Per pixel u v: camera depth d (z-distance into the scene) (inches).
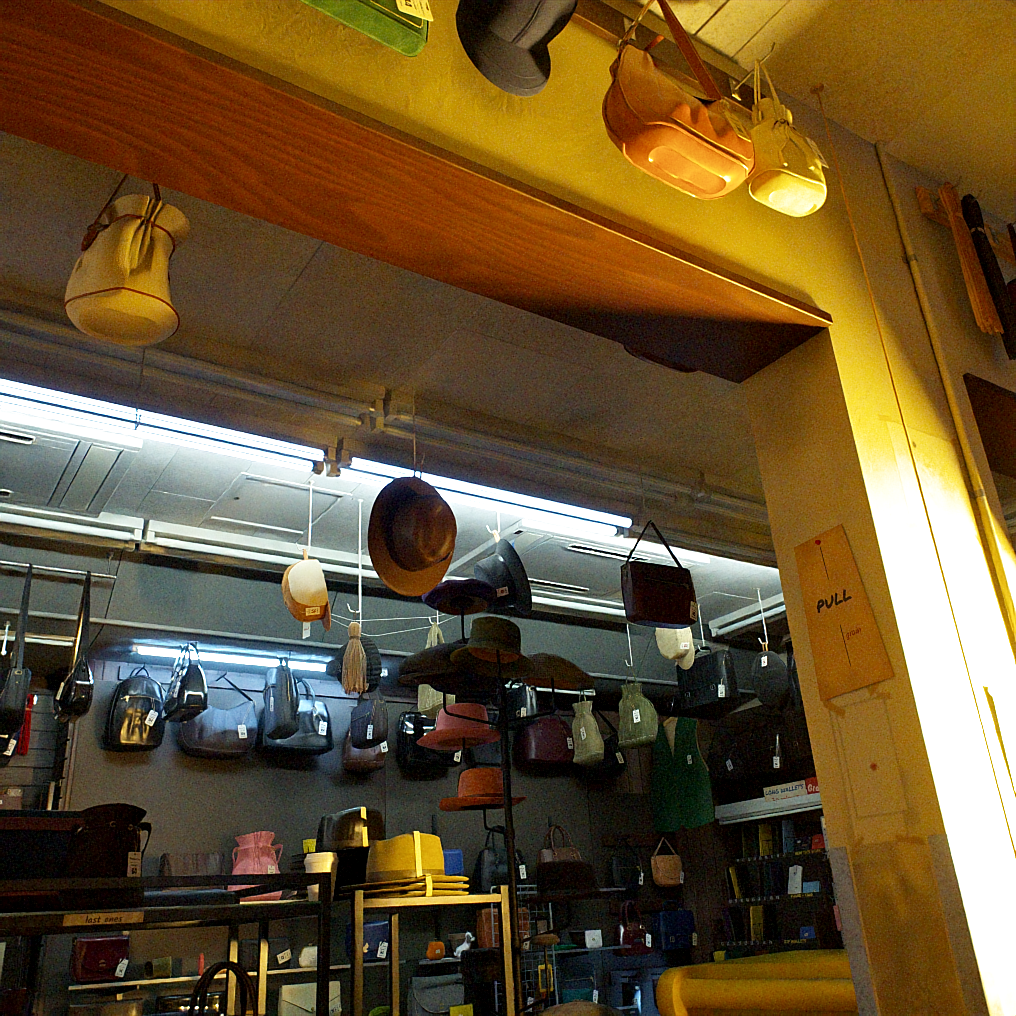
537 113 55.60
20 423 111.55
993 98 76.66
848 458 61.50
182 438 113.78
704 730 230.02
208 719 161.02
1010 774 56.93
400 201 51.35
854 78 73.97
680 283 59.40
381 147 47.78
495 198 51.57
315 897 95.81
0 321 90.29
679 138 53.69
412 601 172.51
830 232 70.21
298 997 151.65
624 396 116.47
